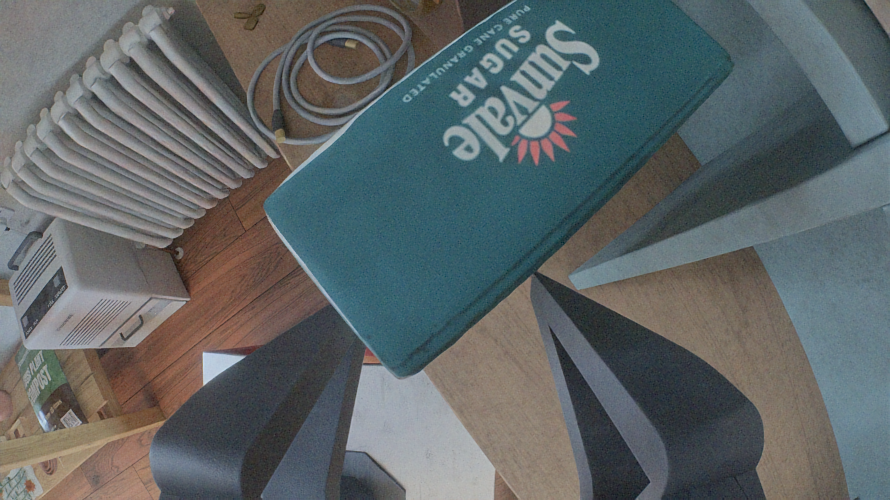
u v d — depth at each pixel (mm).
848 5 66
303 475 86
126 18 525
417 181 64
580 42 65
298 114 439
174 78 611
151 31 482
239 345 1137
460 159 64
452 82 66
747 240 144
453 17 346
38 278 671
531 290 123
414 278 63
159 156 708
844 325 298
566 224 62
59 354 903
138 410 1110
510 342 398
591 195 62
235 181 991
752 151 229
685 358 68
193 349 1138
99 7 460
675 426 52
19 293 668
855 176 78
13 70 399
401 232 64
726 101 326
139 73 572
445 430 572
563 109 64
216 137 884
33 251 682
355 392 109
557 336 101
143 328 1062
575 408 92
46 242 683
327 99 441
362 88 441
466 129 64
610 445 85
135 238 856
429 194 64
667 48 64
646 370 67
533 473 378
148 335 1147
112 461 1082
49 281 669
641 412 57
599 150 62
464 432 571
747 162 210
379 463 567
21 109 473
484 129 64
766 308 393
